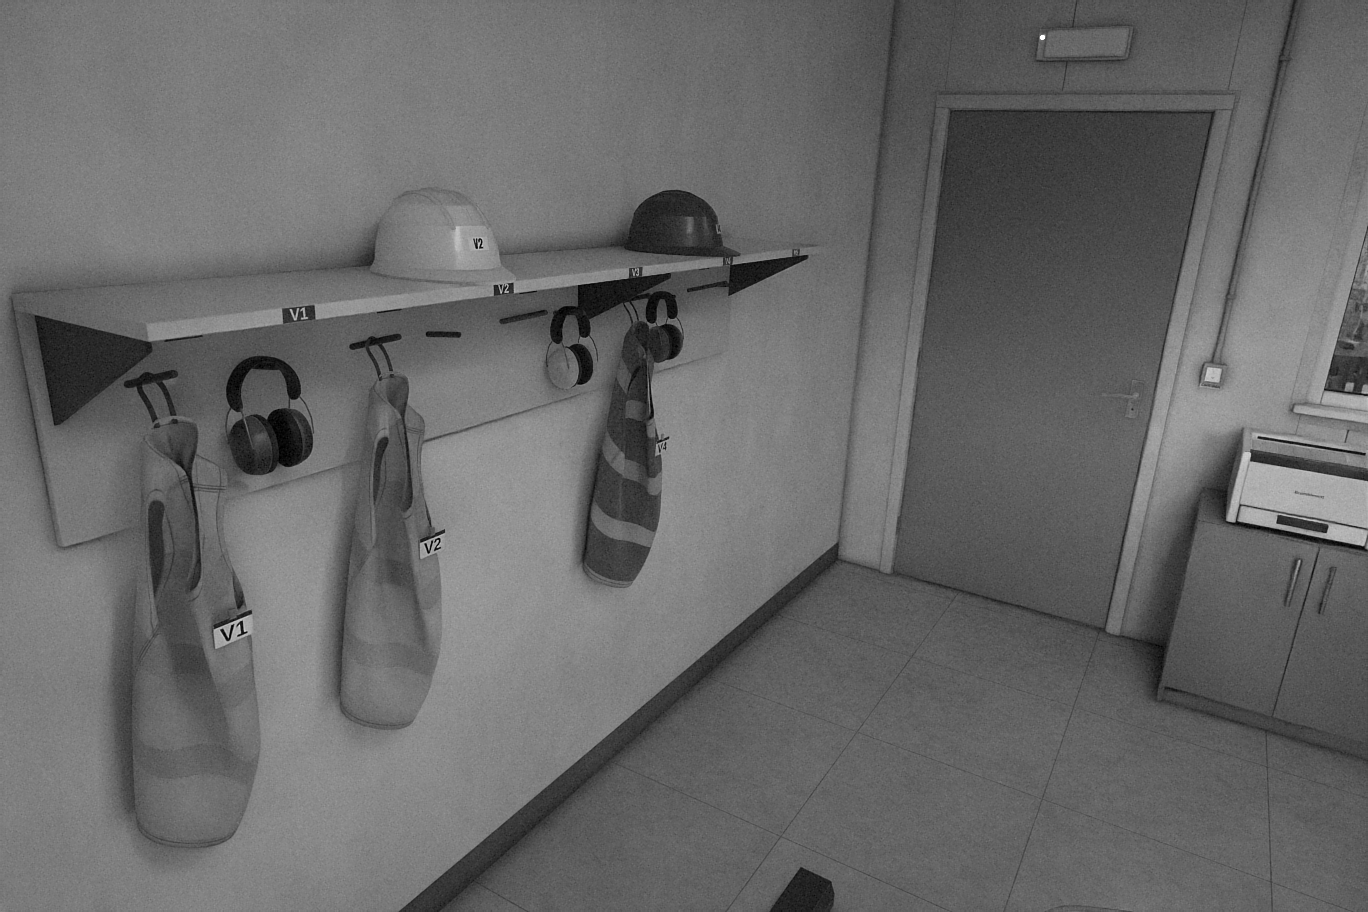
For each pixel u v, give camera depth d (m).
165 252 1.345
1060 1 3.329
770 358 3.267
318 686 1.758
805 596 3.977
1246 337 3.277
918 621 3.799
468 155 1.825
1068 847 2.537
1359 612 2.872
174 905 1.576
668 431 2.736
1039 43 3.371
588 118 2.126
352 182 1.602
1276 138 3.093
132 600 1.405
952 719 3.117
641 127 2.314
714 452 3.028
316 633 1.728
